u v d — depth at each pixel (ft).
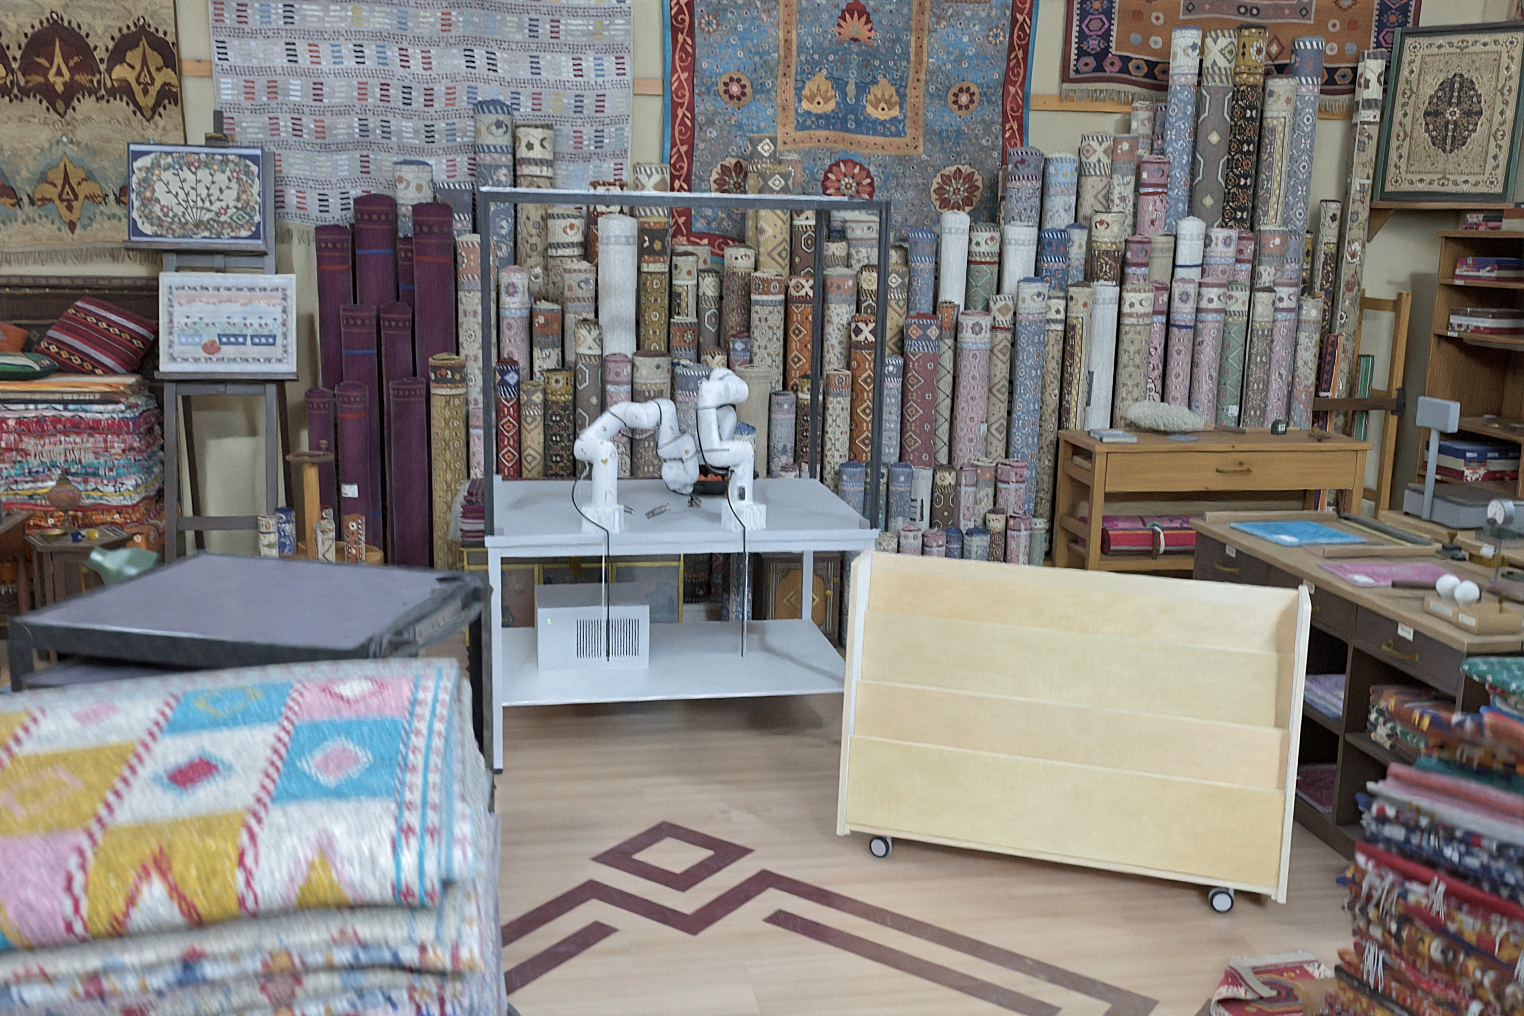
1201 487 20.029
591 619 16.398
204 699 6.029
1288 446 20.089
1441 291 22.764
